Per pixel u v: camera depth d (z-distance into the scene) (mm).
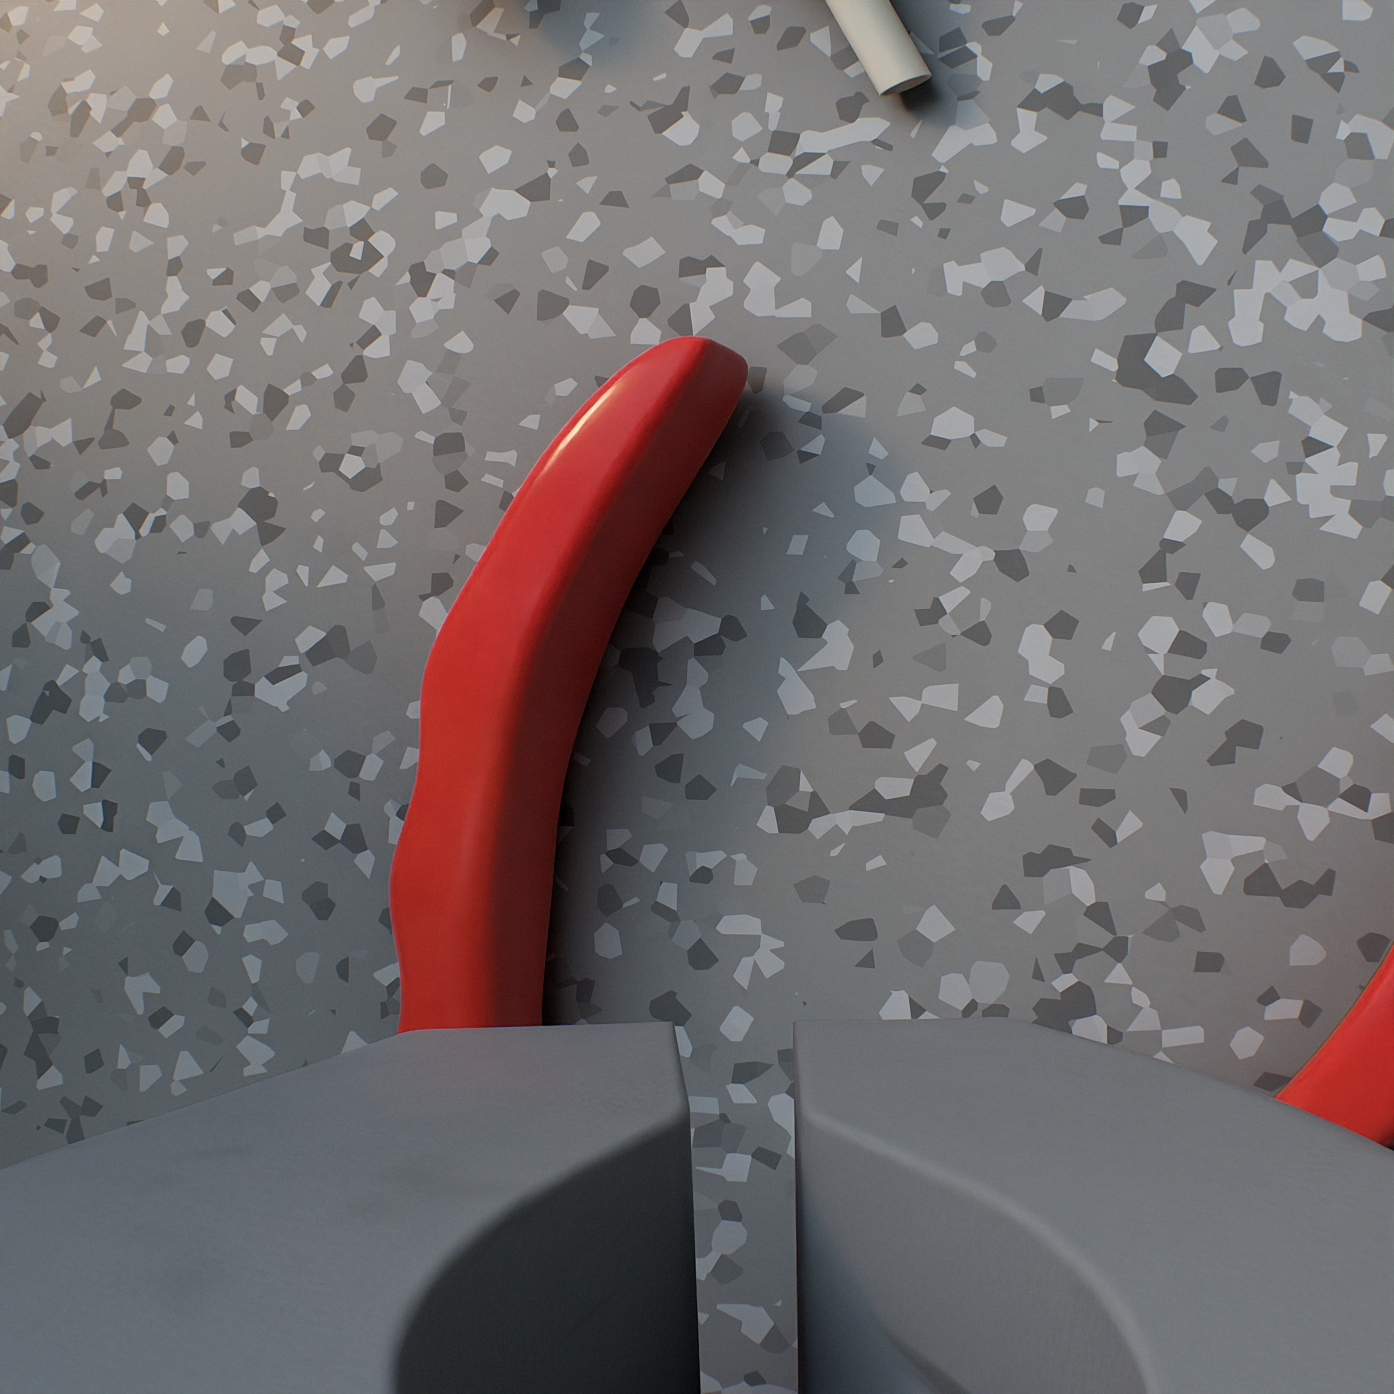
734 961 180
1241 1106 104
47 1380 74
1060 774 172
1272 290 170
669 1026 129
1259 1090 165
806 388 182
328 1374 75
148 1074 197
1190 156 173
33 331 208
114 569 202
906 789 176
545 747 179
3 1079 202
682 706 183
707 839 181
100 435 204
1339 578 166
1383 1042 150
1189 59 174
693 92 187
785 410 182
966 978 173
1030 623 174
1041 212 177
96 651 202
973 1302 93
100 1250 86
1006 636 175
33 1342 77
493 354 191
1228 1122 101
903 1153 98
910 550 178
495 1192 93
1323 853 165
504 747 174
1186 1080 110
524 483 176
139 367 203
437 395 193
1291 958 165
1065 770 172
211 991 195
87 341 206
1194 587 170
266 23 203
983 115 179
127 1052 198
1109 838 171
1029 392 176
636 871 183
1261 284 170
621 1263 101
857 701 178
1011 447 176
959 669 176
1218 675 169
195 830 197
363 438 195
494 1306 89
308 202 199
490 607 175
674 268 187
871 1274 102
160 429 202
